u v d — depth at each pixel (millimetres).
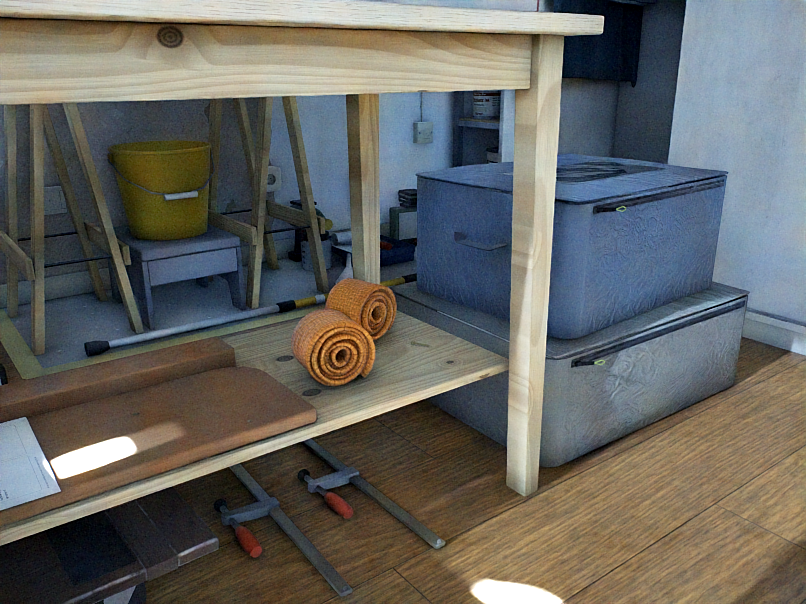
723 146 1788
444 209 1392
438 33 855
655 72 2545
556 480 1218
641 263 1314
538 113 973
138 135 2201
